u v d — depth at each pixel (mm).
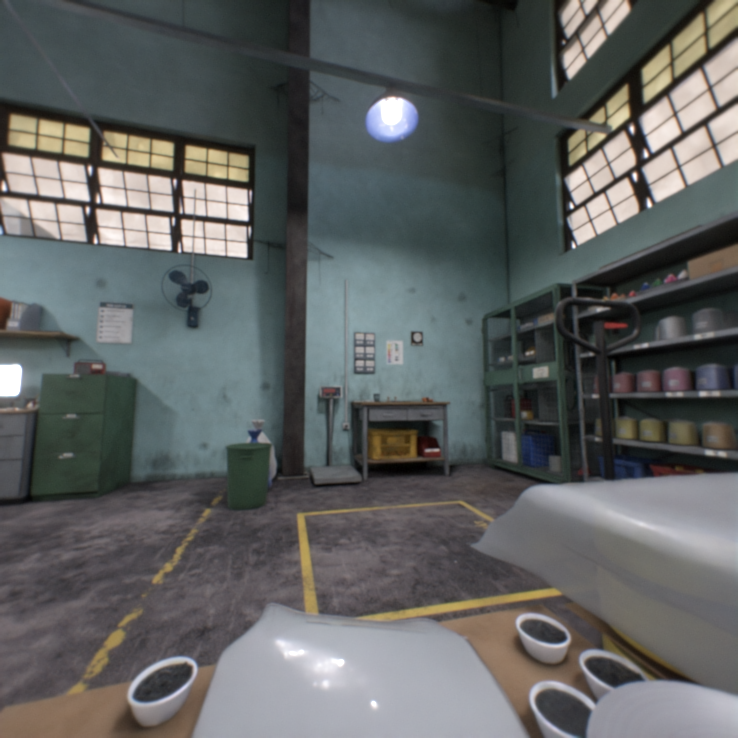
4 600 1416
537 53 4313
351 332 4144
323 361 4031
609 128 3251
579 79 3676
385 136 2945
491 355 4278
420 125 4633
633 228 3055
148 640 1159
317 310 4070
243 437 3747
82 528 2199
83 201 3672
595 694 598
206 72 4019
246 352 3835
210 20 4087
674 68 2894
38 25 3656
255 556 1765
